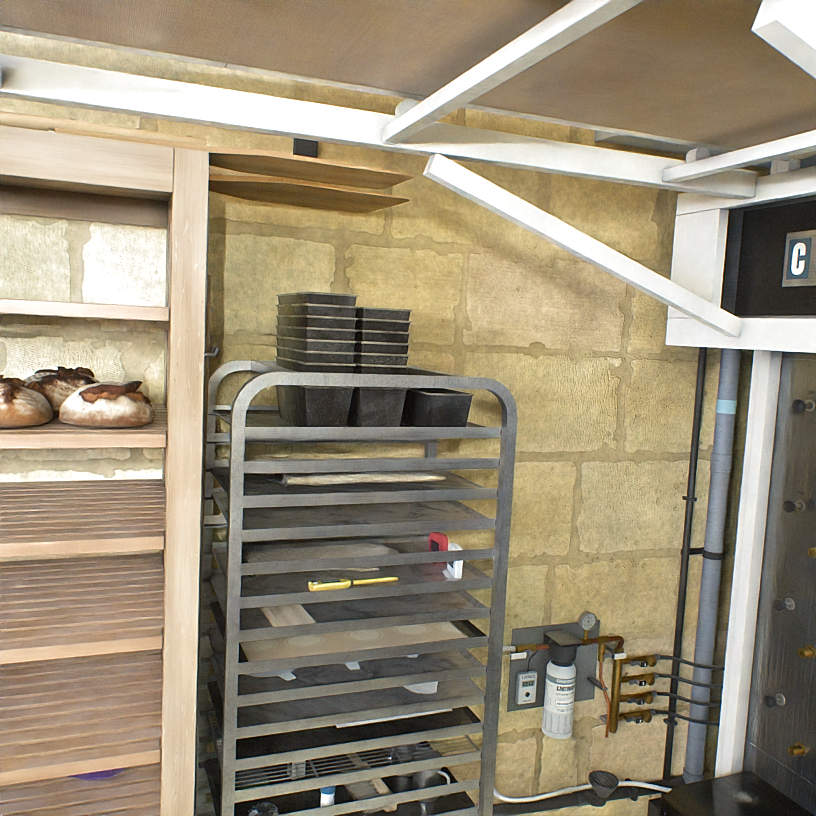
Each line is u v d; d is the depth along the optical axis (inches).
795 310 69.04
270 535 63.51
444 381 66.52
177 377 57.20
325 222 84.65
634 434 102.37
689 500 105.05
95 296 77.15
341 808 68.52
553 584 100.58
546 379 96.76
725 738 89.86
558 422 98.01
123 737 61.73
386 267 87.76
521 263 93.71
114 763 59.08
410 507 76.89
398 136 54.82
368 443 81.94
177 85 51.38
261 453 84.86
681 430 105.08
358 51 45.12
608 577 103.57
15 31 44.76
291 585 68.89
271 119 53.79
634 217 98.72
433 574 74.00
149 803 69.28
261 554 74.27
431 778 74.91
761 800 82.94
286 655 67.42
